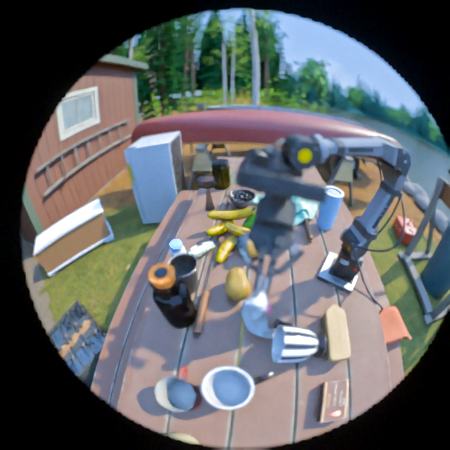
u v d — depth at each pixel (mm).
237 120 1896
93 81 1756
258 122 1869
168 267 399
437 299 1101
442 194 1013
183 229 798
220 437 234
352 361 372
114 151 2996
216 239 753
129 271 1518
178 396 316
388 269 1501
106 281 1406
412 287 1291
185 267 575
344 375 345
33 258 1462
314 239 752
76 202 2215
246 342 449
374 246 1754
